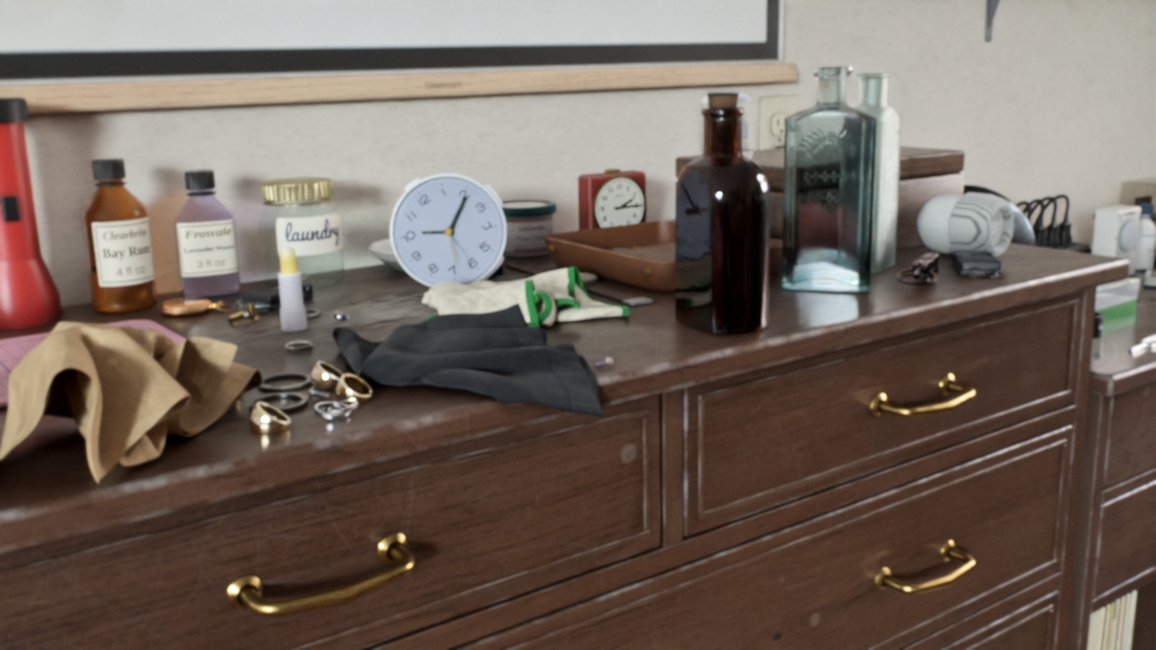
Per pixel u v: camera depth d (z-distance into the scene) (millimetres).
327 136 1093
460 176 939
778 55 1408
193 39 988
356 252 1134
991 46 1686
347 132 1105
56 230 964
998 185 1760
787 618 886
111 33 947
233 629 608
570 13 1215
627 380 714
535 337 770
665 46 1299
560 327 836
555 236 1095
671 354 753
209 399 616
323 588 636
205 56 996
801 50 1453
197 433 612
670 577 800
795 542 873
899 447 930
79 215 973
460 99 1172
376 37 1088
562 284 920
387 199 1143
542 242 1139
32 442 604
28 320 874
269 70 1032
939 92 1633
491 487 693
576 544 742
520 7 1177
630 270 968
